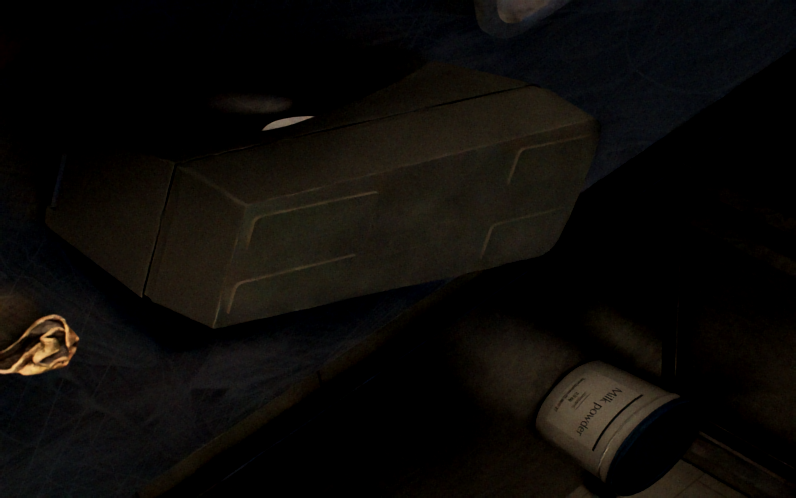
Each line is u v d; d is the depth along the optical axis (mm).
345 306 660
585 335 2440
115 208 502
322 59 569
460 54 619
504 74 645
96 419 595
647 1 683
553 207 587
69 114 506
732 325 2531
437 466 2361
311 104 578
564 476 2661
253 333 629
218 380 631
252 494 2082
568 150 571
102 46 499
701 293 2531
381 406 2170
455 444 2360
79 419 589
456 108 554
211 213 483
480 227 562
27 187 511
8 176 503
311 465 2136
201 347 613
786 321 2432
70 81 498
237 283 491
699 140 2382
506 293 2222
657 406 2401
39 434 579
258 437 2062
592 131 576
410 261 546
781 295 2399
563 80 674
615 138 726
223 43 533
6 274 525
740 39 751
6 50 388
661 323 2587
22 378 557
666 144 2383
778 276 2375
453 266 565
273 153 501
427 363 2187
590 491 2758
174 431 630
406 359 2147
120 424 606
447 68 594
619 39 685
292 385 666
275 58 553
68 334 543
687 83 741
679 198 2305
